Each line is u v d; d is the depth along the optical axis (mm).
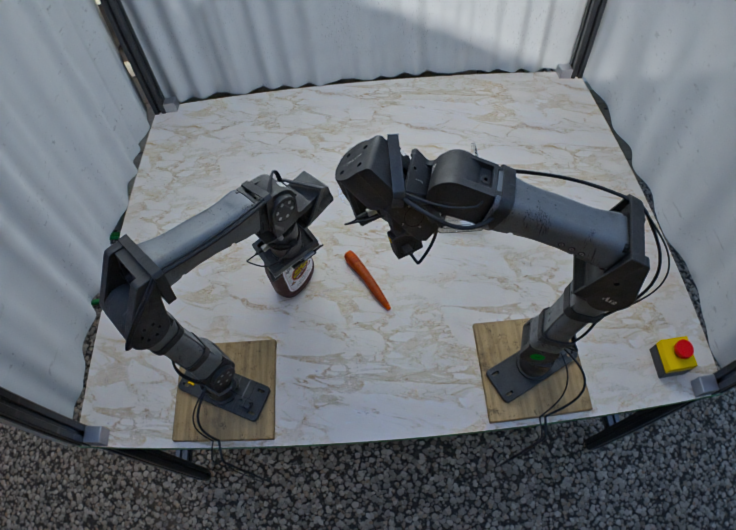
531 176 1177
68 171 992
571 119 1283
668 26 924
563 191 1144
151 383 953
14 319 767
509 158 1215
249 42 1312
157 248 568
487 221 504
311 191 737
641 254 483
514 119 1295
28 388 793
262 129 1344
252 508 1445
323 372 944
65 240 946
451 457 1491
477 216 528
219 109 1413
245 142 1320
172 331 639
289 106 1390
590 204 1117
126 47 1207
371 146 520
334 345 973
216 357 776
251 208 613
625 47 1148
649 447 1433
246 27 1267
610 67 1239
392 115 1334
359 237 1113
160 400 932
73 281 1002
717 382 828
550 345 740
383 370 937
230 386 836
